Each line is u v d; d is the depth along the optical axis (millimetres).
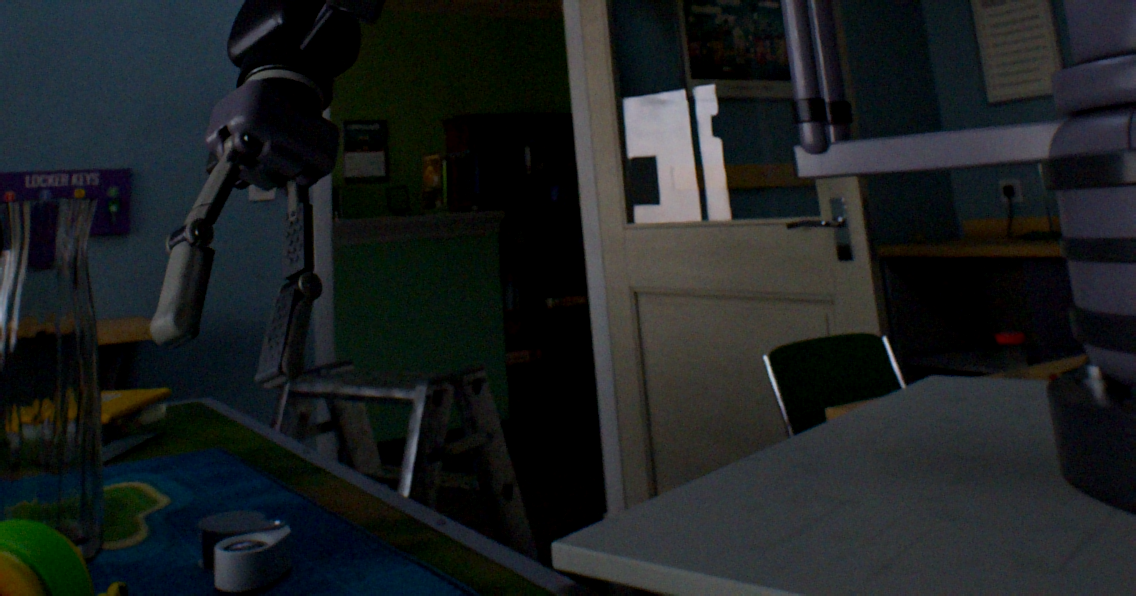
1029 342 3648
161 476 757
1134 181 497
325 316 2652
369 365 4595
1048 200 3632
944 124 4024
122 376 2192
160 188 2537
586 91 3292
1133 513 478
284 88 447
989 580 405
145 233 2497
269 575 504
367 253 4706
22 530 398
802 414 2022
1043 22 3667
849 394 2111
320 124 453
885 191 3792
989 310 3794
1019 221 3701
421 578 499
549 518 3647
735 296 2682
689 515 517
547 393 6189
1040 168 3496
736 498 542
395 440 4573
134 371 2416
